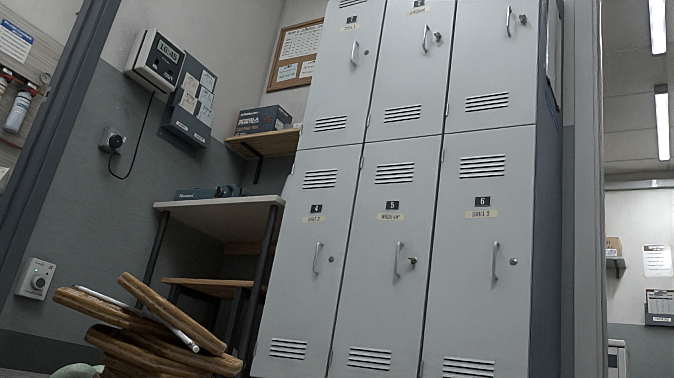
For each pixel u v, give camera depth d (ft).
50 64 11.882
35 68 11.590
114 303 2.568
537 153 5.396
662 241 17.115
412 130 6.173
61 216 6.617
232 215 7.491
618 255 16.729
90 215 6.952
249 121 9.154
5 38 11.078
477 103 5.888
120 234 7.320
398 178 6.005
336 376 5.428
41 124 6.701
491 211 5.312
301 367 5.664
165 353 2.314
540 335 5.045
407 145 6.124
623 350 14.367
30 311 6.234
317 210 6.381
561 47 7.204
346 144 6.579
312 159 6.752
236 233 8.327
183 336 2.227
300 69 9.819
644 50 12.791
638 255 17.293
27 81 11.214
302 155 6.863
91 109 7.047
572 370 5.789
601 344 5.752
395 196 5.932
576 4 7.513
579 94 6.962
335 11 7.657
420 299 5.314
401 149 6.143
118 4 7.450
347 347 5.495
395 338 5.281
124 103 7.489
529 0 6.090
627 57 13.110
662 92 13.745
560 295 6.094
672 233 17.066
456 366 4.887
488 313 4.936
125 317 2.310
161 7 8.149
